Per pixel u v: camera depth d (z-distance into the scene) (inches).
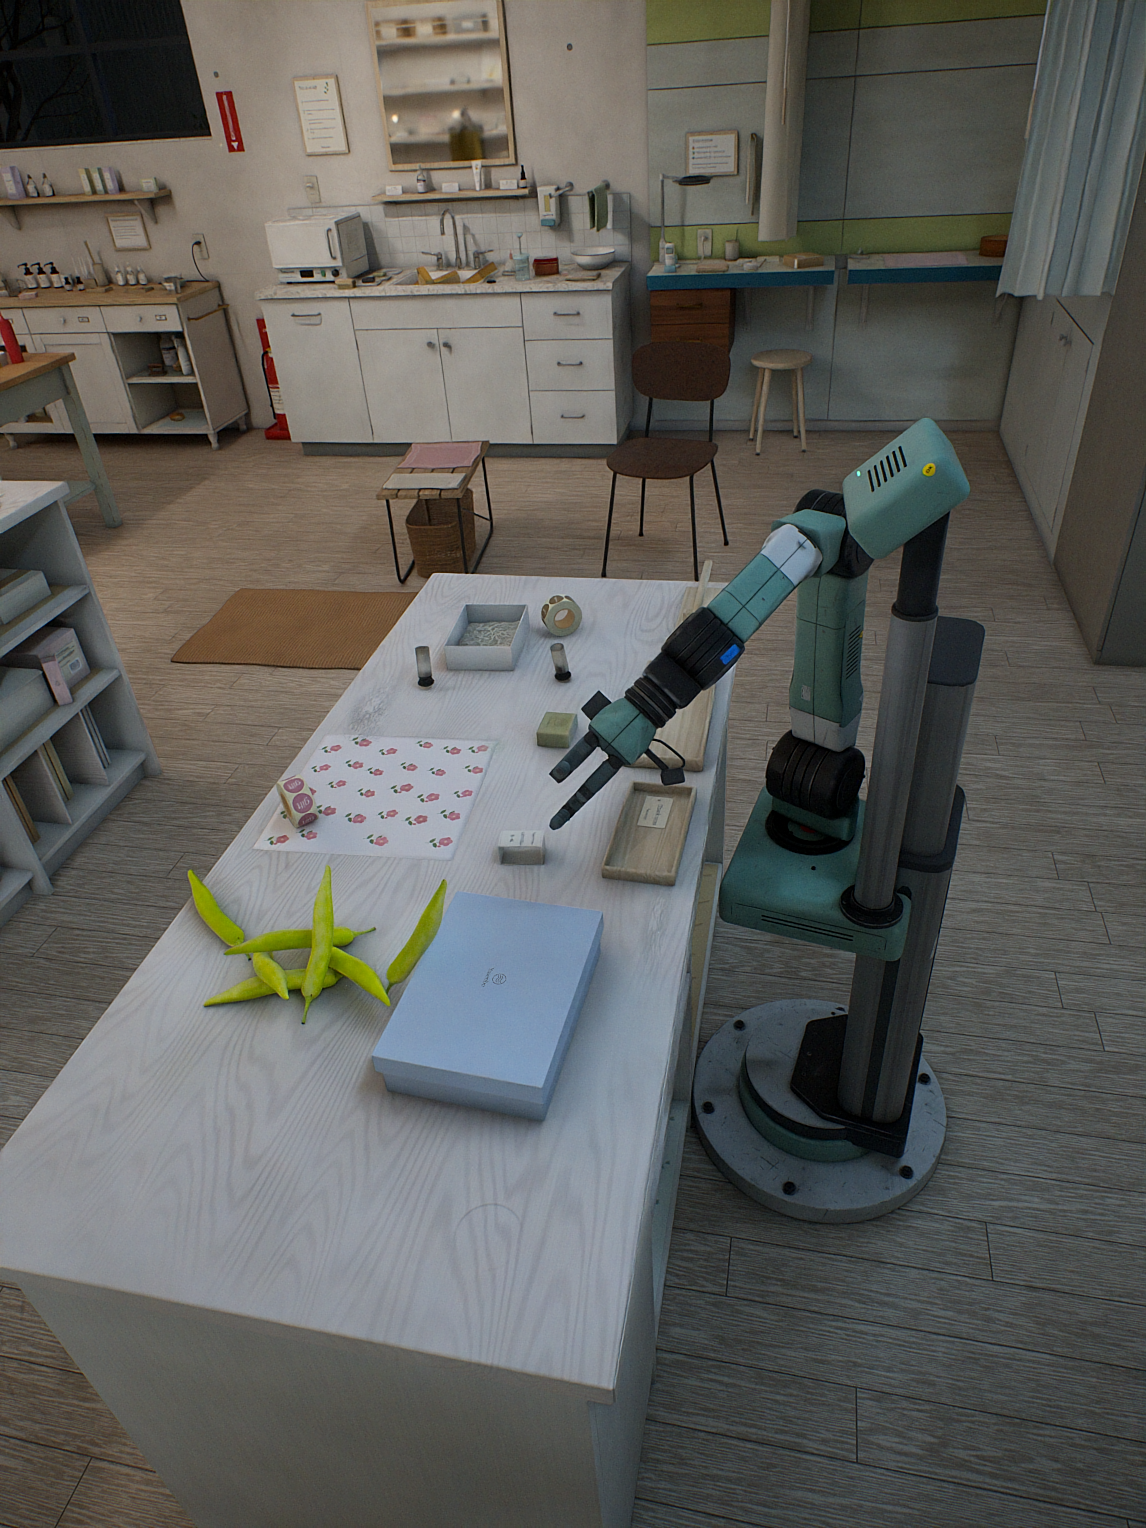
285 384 208.33
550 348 192.96
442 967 45.45
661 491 188.26
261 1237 38.10
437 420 205.96
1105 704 121.20
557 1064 41.92
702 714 65.44
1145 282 118.22
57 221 219.61
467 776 61.72
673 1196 69.24
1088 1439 58.90
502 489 194.45
